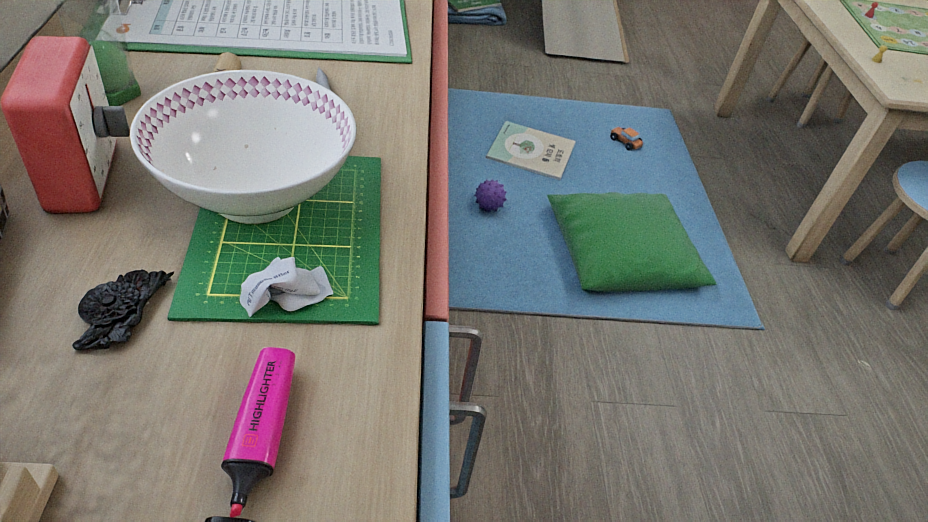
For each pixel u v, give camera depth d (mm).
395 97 652
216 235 488
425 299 500
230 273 464
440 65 744
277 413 377
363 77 671
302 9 749
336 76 666
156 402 392
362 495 367
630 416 1393
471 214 1774
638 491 1276
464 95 2187
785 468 1348
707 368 1507
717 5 2971
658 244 1637
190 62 653
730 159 2115
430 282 512
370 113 627
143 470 363
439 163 618
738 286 1696
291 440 385
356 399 409
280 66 667
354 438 391
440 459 409
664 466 1320
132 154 547
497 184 1745
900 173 1643
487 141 2017
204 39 679
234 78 526
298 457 378
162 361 412
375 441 391
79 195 477
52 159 454
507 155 1960
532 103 2199
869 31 1665
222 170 518
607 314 1579
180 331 429
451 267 1626
